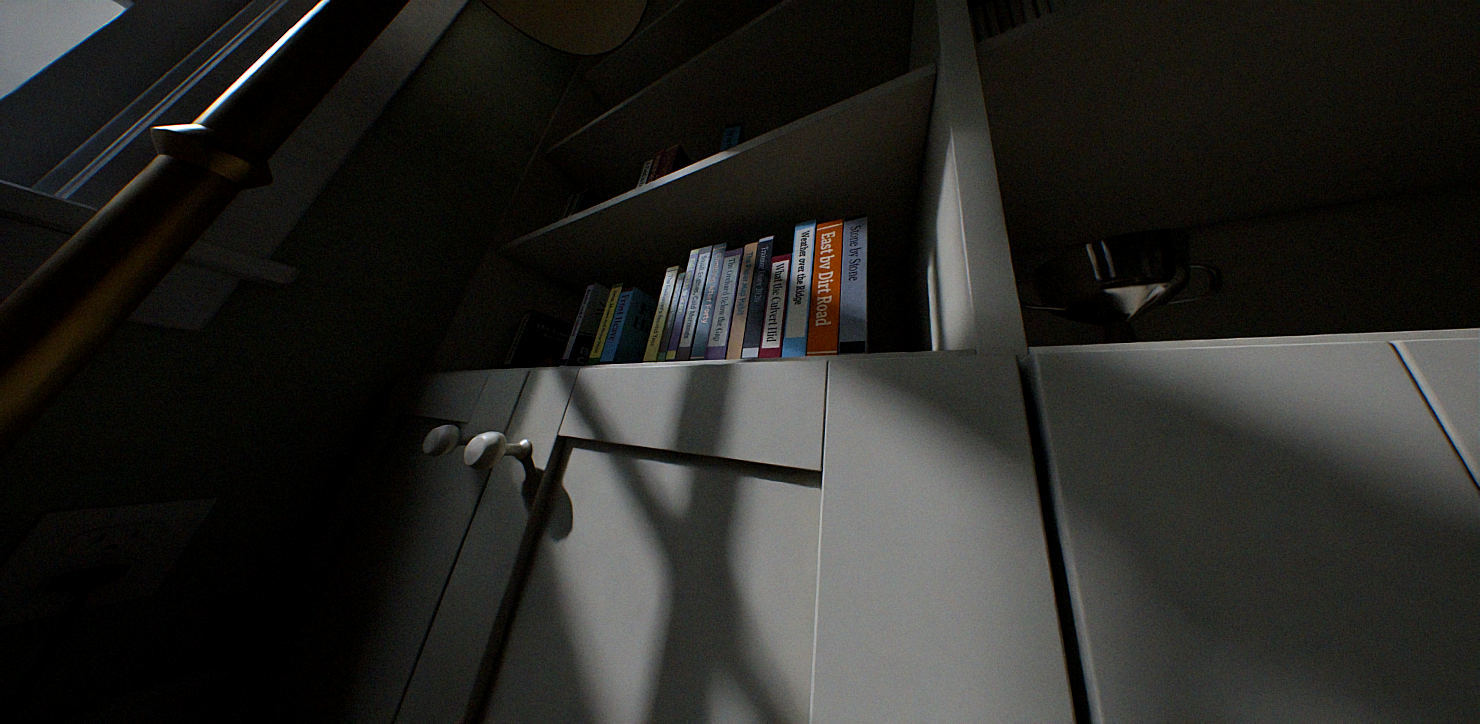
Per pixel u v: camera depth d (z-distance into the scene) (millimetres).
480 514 213
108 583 247
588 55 418
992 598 88
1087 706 77
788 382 141
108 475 250
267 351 315
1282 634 66
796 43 369
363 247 374
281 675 277
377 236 385
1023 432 97
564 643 155
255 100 160
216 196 152
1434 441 66
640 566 151
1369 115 209
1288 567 69
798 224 287
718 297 301
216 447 291
